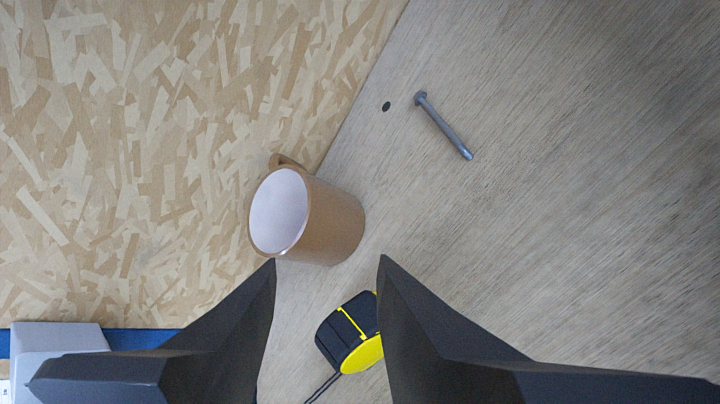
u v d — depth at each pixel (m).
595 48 0.215
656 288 0.203
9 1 0.195
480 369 0.055
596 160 0.218
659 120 0.198
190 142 0.299
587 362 0.227
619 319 0.215
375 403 0.347
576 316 0.230
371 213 0.336
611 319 0.218
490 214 0.262
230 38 0.259
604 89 0.213
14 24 0.202
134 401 0.061
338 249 0.332
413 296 0.088
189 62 0.257
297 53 0.289
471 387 0.058
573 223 0.228
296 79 0.304
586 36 0.217
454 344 0.071
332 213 0.300
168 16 0.232
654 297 0.204
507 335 0.259
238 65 0.274
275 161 0.324
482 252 0.268
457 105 0.274
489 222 0.263
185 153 0.304
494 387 0.052
